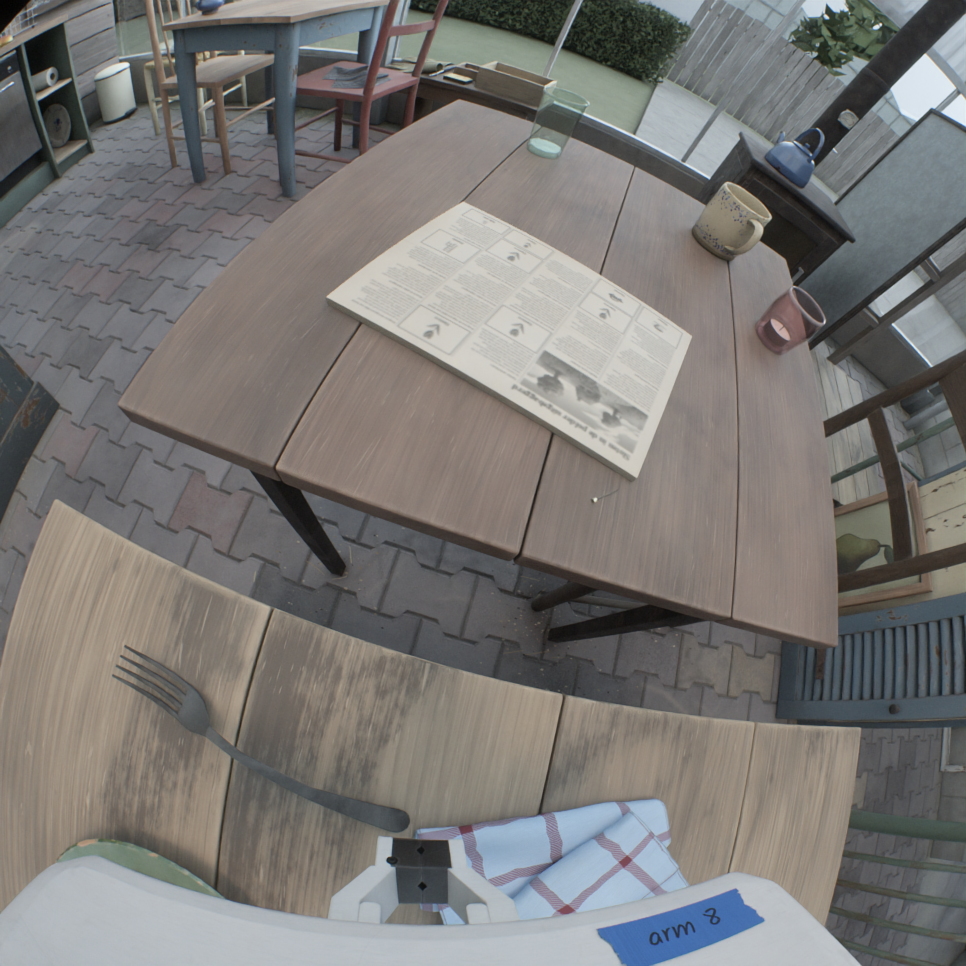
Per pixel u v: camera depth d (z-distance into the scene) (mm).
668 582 305
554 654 999
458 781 200
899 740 1415
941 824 358
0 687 84
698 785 250
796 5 714
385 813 174
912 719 784
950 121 754
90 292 694
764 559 352
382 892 83
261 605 189
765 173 995
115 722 127
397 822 176
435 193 355
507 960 59
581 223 422
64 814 85
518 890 182
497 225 356
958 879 1367
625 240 441
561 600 842
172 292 840
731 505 356
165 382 201
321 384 254
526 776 215
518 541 271
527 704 230
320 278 273
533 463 294
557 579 1065
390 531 941
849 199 1373
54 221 605
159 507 710
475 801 199
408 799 186
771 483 388
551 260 365
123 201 790
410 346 282
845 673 1028
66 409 613
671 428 357
